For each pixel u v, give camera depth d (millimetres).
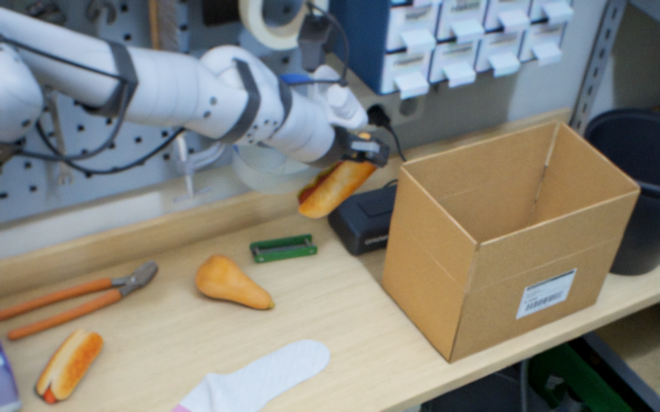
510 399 2257
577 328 1433
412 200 1257
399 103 1444
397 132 1548
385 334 1362
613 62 1749
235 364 1281
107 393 1216
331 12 1285
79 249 1320
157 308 1333
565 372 2184
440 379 1316
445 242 1223
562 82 1704
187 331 1311
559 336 1417
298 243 1467
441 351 1338
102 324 1297
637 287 1516
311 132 1068
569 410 2250
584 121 1742
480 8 1249
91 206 1301
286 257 1439
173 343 1292
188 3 1146
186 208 1403
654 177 1570
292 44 1190
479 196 1408
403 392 1289
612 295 1493
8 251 1275
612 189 1344
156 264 1375
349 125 1090
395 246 1343
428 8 1197
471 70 1300
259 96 926
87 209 1301
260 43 1249
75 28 1087
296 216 1518
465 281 1216
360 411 1255
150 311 1327
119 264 1383
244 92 915
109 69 805
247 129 940
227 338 1312
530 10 1313
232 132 937
